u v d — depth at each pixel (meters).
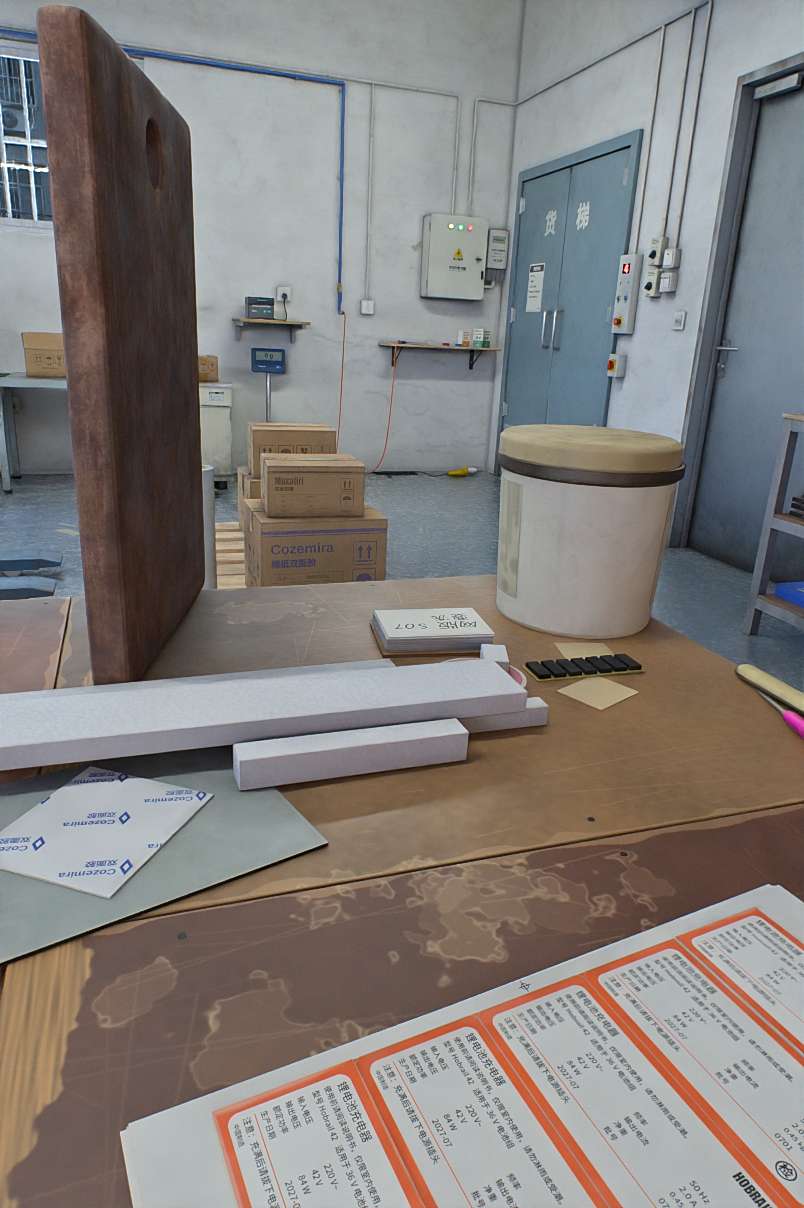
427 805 0.446
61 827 0.405
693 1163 0.215
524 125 5.358
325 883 0.379
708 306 3.785
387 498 5.041
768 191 3.518
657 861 0.408
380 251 5.473
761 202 3.560
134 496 0.534
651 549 0.695
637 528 0.676
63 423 5.185
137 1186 0.203
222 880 0.374
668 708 0.580
